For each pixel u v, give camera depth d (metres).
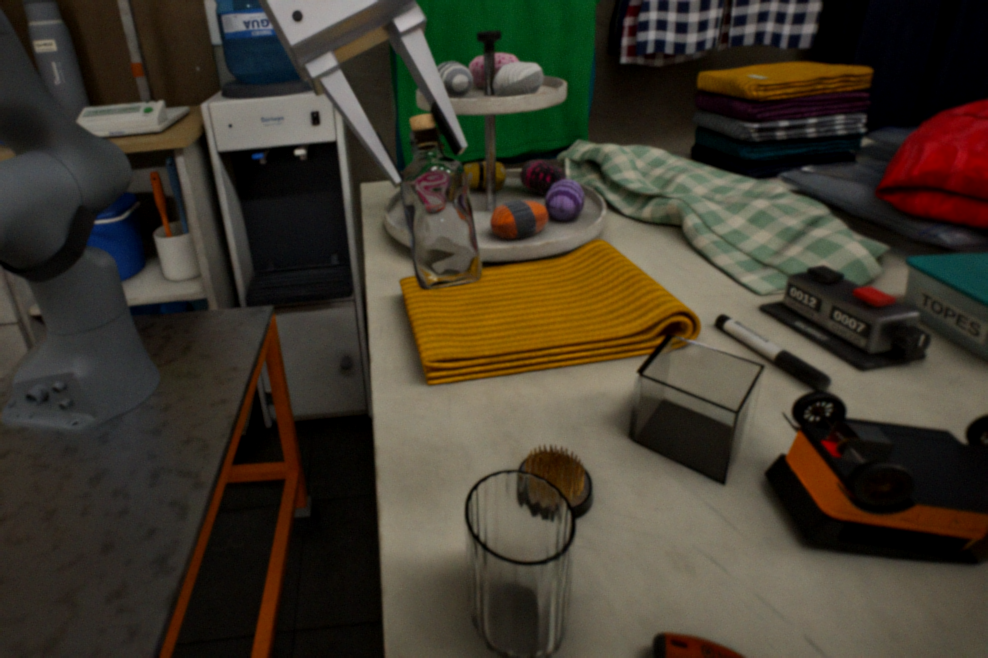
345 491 1.378
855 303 0.588
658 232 0.909
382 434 0.538
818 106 1.055
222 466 0.716
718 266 0.779
